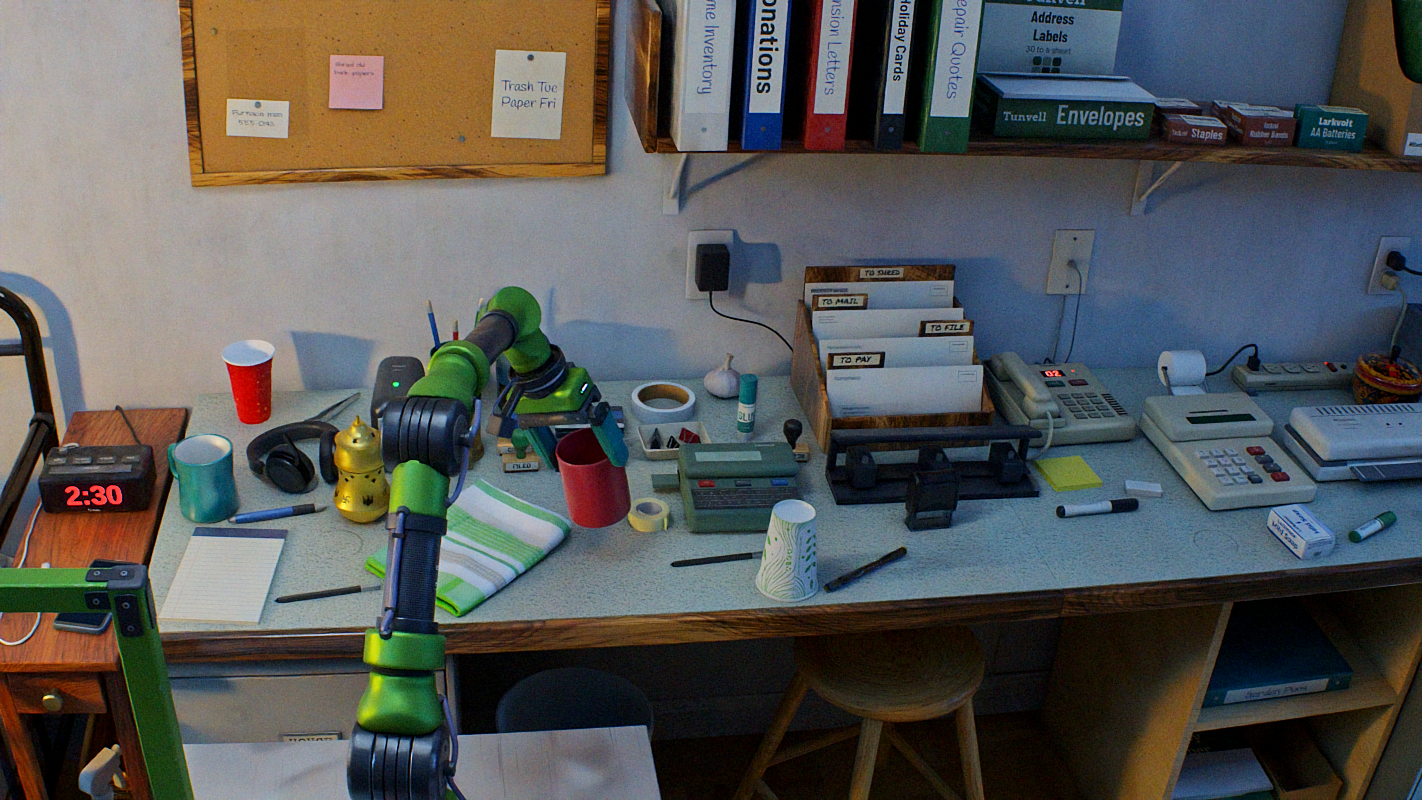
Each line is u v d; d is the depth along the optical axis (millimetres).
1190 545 1958
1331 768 2410
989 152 1941
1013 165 2231
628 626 1754
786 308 2293
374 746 1298
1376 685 2274
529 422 1729
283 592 1759
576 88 2049
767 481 1976
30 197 1997
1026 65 2072
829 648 2210
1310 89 2242
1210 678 2225
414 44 1978
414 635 1308
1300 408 2182
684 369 2318
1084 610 1863
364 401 2190
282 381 2214
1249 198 2326
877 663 2182
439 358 1440
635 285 2232
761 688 2673
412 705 1303
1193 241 2350
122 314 2114
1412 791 2241
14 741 1709
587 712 2427
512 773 1637
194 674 1718
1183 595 1881
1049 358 2418
